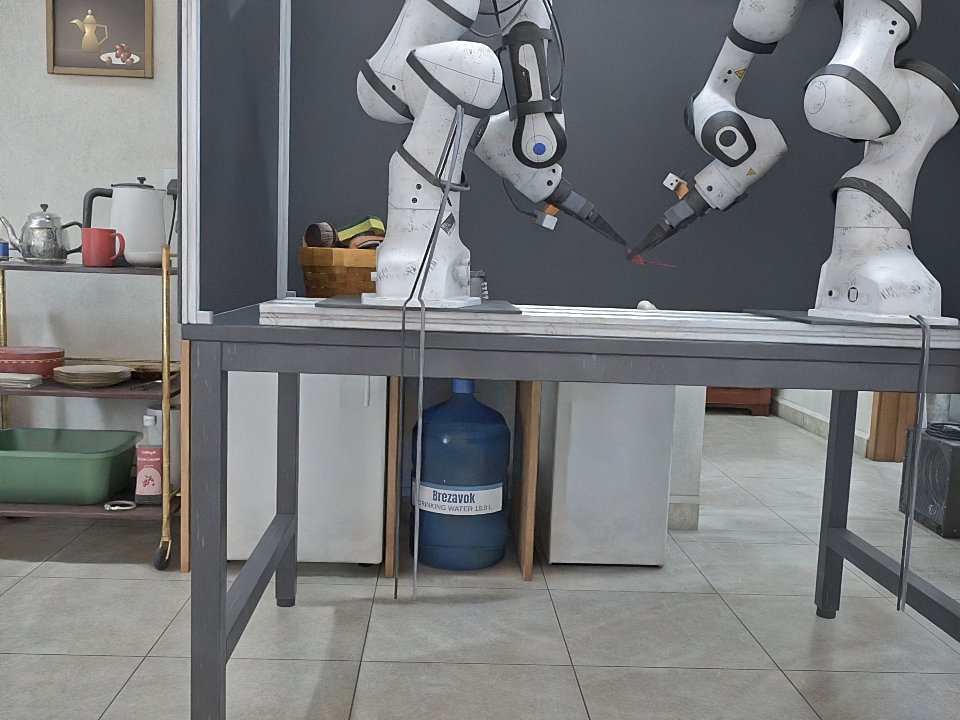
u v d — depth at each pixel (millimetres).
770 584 2383
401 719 1618
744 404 5102
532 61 1600
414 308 1289
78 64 2631
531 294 2098
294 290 2076
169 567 2343
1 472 2349
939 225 1802
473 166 2059
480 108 1327
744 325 1333
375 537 2295
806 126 2077
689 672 1848
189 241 1282
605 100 2053
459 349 1320
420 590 2247
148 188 2436
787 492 3379
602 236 2088
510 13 1591
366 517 2289
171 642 1898
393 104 1373
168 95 2661
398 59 1367
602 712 1670
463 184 1385
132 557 2408
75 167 2676
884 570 1867
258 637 1939
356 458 2270
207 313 1291
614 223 2086
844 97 1351
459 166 1389
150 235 2439
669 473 2432
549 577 2374
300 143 2039
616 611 2158
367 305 1286
